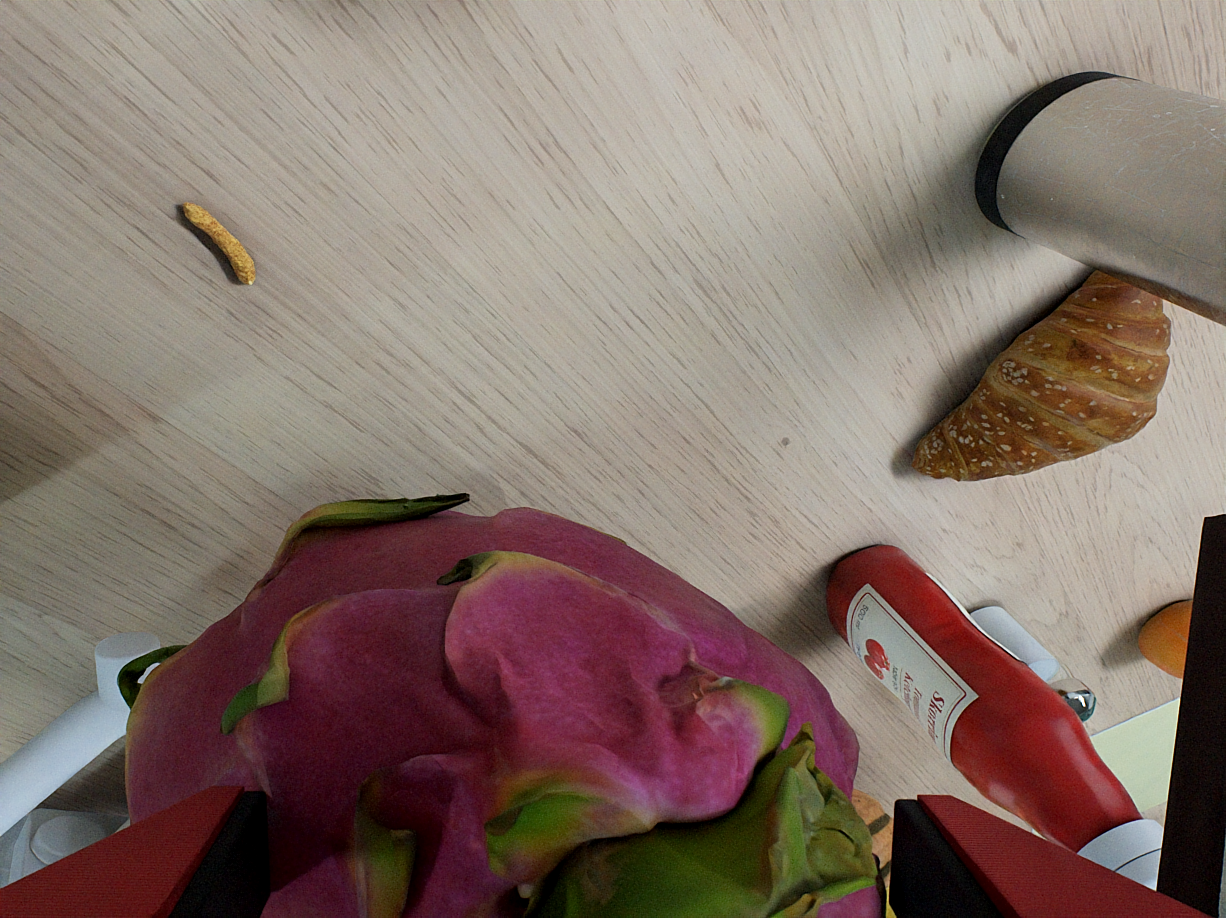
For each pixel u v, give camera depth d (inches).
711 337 16.29
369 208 13.24
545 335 15.32
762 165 14.57
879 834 24.16
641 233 14.69
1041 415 17.48
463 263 14.15
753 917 2.42
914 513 20.77
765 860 2.59
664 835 2.83
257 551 16.32
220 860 3.01
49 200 12.01
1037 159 14.43
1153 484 22.65
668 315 15.76
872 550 20.71
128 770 4.60
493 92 12.76
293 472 15.55
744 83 13.69
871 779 27.67
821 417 18.19
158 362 13.74
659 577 4.10
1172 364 20.17
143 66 11.41
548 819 2.70
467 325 14.81
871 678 24.35
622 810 2.69
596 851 2.78
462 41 12.26
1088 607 25.24
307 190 12.85
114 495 14.86
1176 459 22.30
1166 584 25.66
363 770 3.30
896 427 18.95
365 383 14.92
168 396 14.10
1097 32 14.82
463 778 2.93
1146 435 21.41
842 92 14.21
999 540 22.27
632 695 3.07
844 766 3.78
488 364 15.35
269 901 3.52
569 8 12.39
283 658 3.55
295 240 13.22
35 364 13.24
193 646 4.74
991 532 21.99
